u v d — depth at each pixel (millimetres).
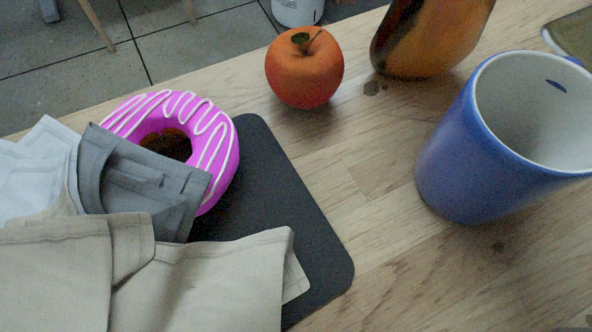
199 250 217
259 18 1586
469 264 232
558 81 197
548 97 207
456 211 226
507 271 231
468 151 182
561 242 241
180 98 238
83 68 1422
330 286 220
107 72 1418
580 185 261
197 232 232
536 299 223
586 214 251
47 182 234
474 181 191
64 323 184
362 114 283
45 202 228
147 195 195
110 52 1465
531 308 221
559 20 336
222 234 232
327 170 259
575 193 258
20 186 235
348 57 310
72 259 199
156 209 198
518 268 232
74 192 202
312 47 247
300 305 214
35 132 264
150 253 198
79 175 201
